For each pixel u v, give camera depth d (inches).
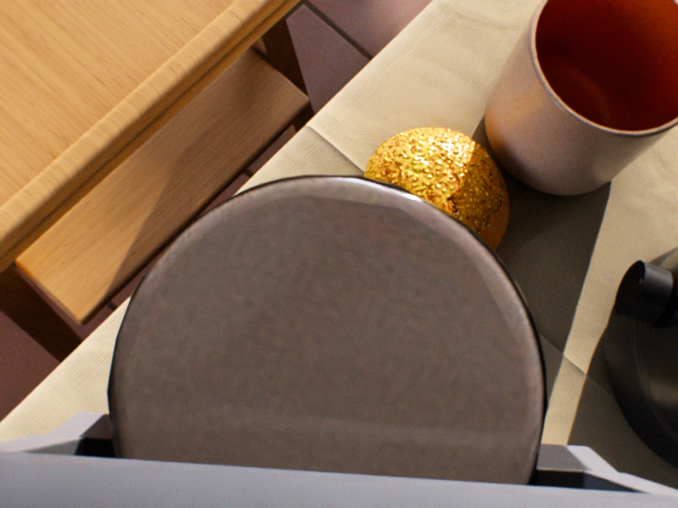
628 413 12.91
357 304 4.27
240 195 4.38
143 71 14.91
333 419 4.22
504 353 4.22
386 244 4.29
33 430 12.36
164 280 4.33
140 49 15.03
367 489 3.09
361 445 4.20
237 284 4.31
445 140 13.13
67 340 34.27
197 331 4.29
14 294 28.62
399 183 12.78
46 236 29.05
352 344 4.25
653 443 12.73
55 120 14.45
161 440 4.25
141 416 4.26
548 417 13.34
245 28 14.95
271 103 31.52
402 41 15.02
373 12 48.98
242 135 31.01
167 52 15.07
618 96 14.78
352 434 4.21
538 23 13.08
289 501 2.90
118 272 28.99
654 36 13.01
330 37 48.18
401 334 4.25
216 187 30.32
